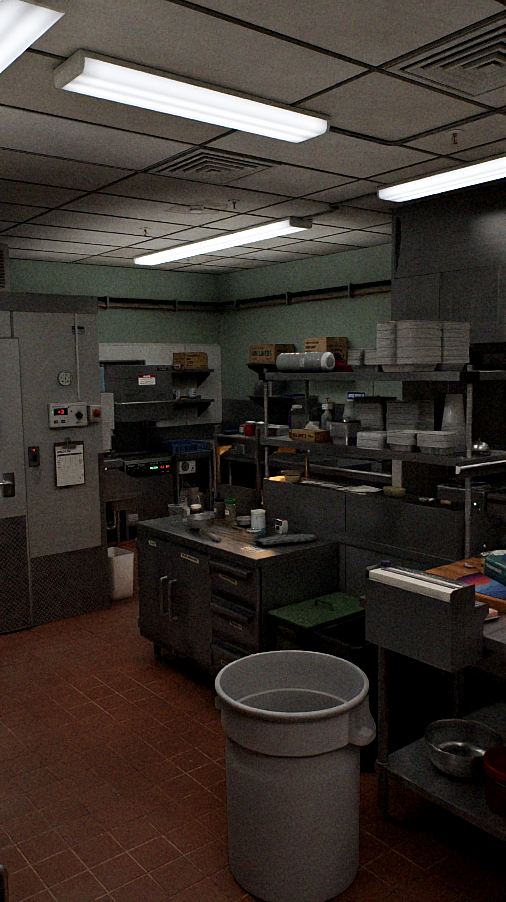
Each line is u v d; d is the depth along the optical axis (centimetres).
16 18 225.0
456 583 240.6
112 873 267.6
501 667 251.9
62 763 343.1
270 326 846.6
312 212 552.7
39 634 511.2
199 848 280.9
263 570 364.7
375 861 271.9
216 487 489.5
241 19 244.0
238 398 905.6
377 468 716.6
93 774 333.4
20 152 387.0
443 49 267.5
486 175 423.0
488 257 486.0
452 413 358.7
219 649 387.5
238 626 378.0
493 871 265.6
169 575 428.6
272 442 438.0
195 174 430.0
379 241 687.8
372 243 698.5
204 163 410.2
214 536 402.0
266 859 248.7
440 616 235.8
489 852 275.7
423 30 254.1
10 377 499.8
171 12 238.1
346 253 743.9
